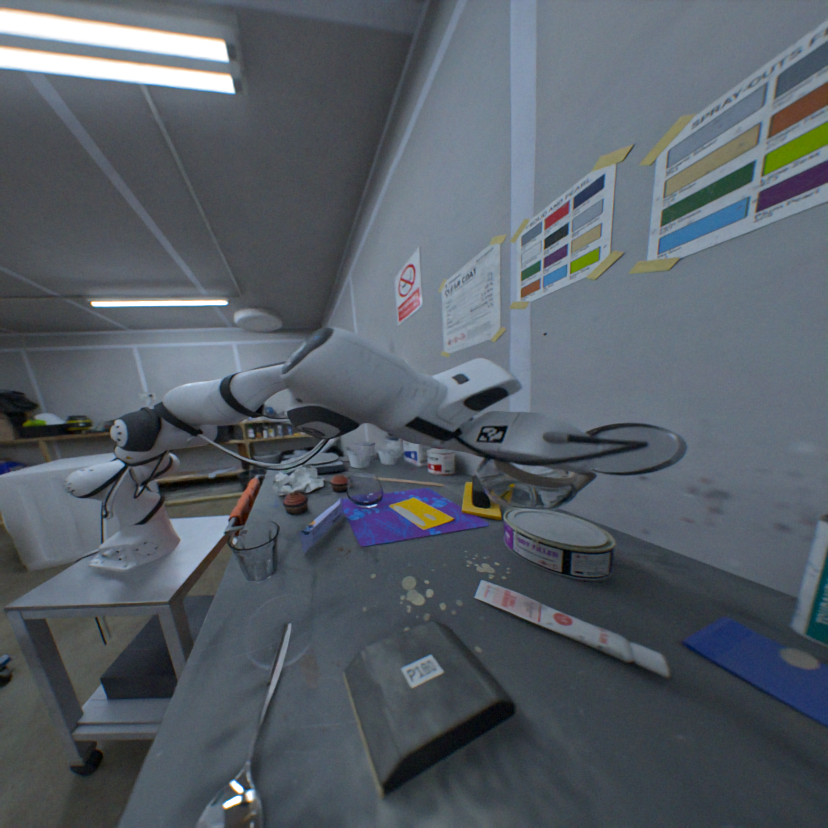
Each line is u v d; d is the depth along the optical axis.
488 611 0.263
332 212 1.270
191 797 0.150
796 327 0.233
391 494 0.610
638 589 0.276
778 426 0.249
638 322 0.335
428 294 0.789
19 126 0.810
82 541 1.527
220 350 2.867
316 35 0.661
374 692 0.179
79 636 0.980
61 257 1.452
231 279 1.831
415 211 0.789
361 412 0.203
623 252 0.338
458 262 0.641
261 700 0.198
